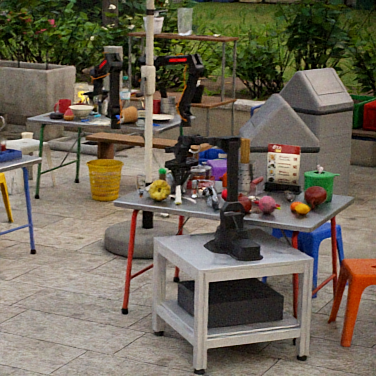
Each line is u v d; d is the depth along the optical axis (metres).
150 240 5.673
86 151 8.398
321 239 5.110
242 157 4.931
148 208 4.648
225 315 4.260
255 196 4.809
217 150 7.767
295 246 4.415
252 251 4.192
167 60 6.574
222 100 8.021
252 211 4.560
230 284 4.469
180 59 6.517
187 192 4.890
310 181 4.718
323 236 5.120
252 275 4.161
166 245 4.393
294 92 6.684
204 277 4.095
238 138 4.278
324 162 6.697
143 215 5.837
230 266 4.119
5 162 5.501
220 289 4.404
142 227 5.861
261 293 4.359
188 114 6.590
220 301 4.258
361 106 7.156
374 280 4.455
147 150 5.751
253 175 4.929
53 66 9.016
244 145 4.906
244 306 4.279
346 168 6.858
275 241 4.466
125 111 6.646
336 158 6.770
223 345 4.191
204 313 4.127
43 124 6.864
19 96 8.802
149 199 4.752
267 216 4.481
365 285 4.457
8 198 6.349
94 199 6.947
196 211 4.552
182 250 4.325
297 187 4.883
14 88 8.809
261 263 4.161
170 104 6.883
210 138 4.323
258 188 4.905
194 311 4.151
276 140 5.407
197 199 4.761
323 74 6.756
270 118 5.382
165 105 6.884
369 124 7.206
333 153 6.740
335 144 6.736
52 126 8.951
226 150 4.280
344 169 6.846
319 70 6.757
